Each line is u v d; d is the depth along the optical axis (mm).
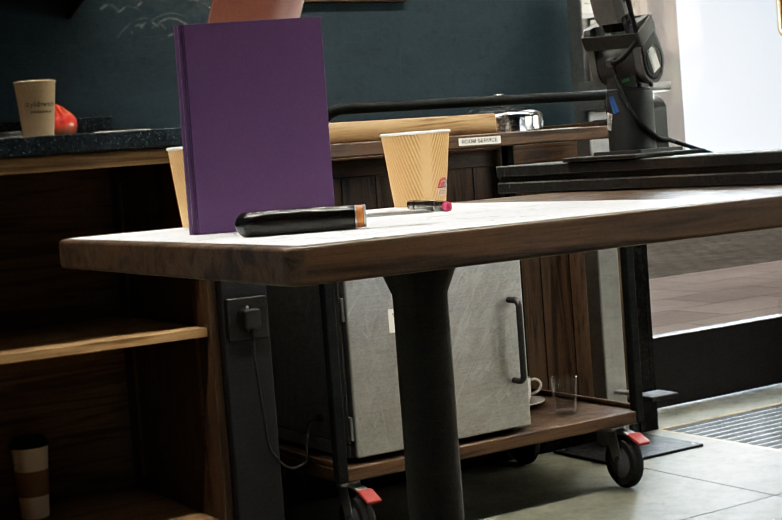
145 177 3156
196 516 3017
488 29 3906
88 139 2759
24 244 3232
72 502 3223
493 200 1950
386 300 3171
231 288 2935
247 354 2953
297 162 1561
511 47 3945
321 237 1322
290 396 3372
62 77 3294
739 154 1824
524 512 3361
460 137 3257
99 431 3321
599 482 3601
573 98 3335
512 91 3946
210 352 2944
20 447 3061
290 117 1559
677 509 3282
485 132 3381
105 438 3329
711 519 3173
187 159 1543
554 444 4008
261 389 2969
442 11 3830
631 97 2010
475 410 3291
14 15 3236
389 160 1882
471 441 3299
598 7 2002
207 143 1545
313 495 3618
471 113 3621
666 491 3457
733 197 1529
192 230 1546
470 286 3285
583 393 4065
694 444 3919
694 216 1433
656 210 1409
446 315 1607
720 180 1851
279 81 1556
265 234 1411
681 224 1424
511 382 3343
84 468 3302
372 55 3719
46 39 3274
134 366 3305
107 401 3332
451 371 1612
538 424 3441
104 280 3330
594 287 3961
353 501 3120
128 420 3358
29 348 2794
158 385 3195
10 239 3216
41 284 3252
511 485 3640
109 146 2781
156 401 3213
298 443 3359
